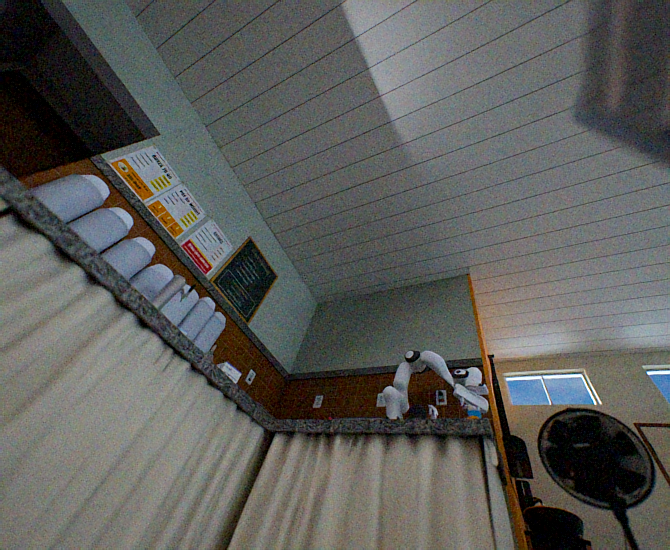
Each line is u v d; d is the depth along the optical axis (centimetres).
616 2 34.9
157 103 229.8
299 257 345.9
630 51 35.4
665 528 231.6
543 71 199.8
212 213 257.4
